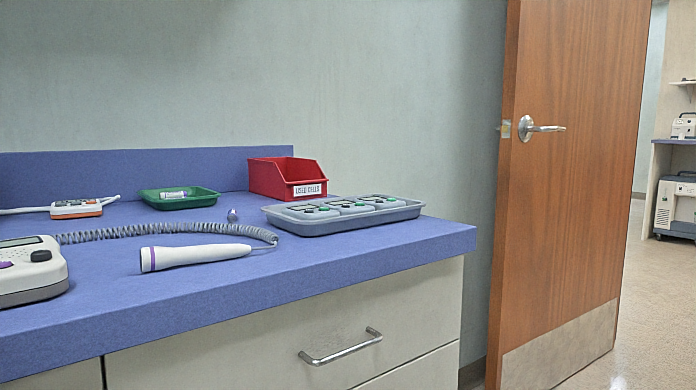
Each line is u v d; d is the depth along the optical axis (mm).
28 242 439
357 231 620
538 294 1526
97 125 810
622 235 1884
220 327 439
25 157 733
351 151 1191
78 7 769
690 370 1829
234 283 421
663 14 5698
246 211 755
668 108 4089
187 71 898
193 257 460
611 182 1753
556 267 1577
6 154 717
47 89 757
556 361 1669
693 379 1764
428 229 635
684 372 1814
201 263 474
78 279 423
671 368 1843
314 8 1064
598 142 1644
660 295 2640
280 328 484
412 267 578
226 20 935
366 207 662
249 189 968
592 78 1555
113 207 782
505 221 1358
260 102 1007
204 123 933
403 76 1276
